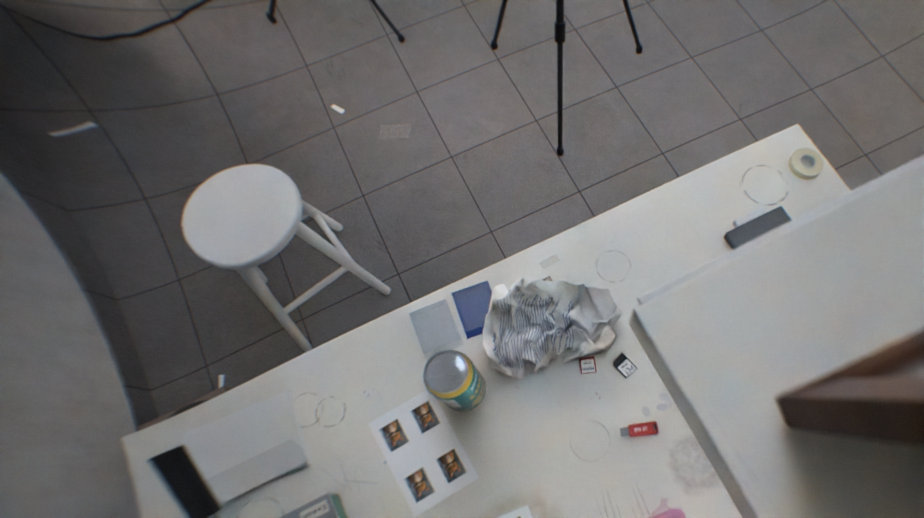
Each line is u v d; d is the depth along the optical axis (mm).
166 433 712
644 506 688
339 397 729
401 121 1819
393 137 1798
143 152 1768
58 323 1425
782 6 2001
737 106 1847
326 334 1577
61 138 1767
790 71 1902
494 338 755
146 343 1564
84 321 1482
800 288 219
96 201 1707
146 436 711
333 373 740
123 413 1412
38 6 1894
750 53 1927
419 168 1759
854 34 1958
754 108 1846
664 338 212
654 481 698
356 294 1617
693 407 204
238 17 1952
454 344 754
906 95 1871
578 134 1804
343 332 1579
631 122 1821
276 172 1229
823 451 198
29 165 1717
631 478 699
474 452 708
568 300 766
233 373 1537
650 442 713
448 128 1809
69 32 1861
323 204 1715
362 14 1977
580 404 729
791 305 217
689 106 1845
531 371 739
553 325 750
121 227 1682
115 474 1311
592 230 812
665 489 695
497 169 1759
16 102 1792
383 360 746
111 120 1798
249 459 693
